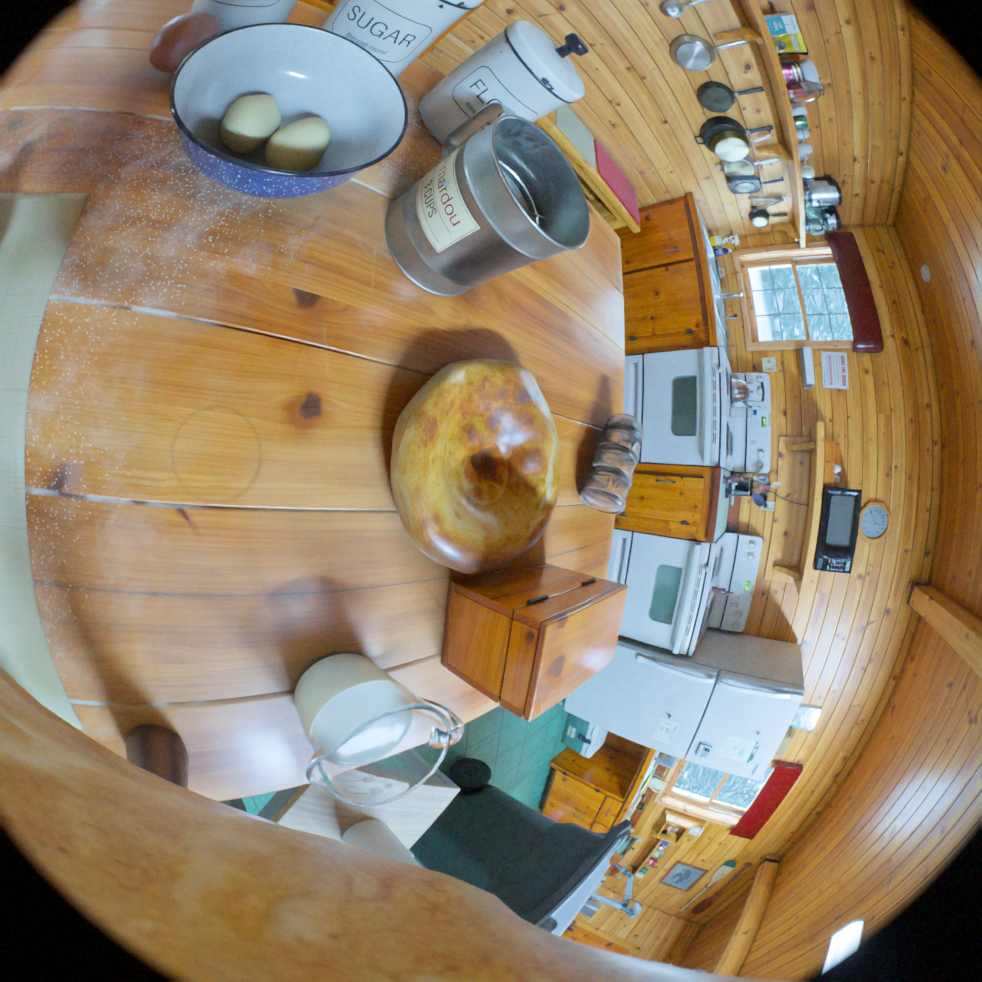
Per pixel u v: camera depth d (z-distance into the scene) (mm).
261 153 169
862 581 1368
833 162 952
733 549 2091
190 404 172
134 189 106
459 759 1558
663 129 1376
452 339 330
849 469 1564
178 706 143
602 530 580
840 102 509
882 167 690
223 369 187
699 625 1719
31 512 81
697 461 1872
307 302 226
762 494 2020
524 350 409
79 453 113
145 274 133
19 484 73
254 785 169
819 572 1643
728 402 1929
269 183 140
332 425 250
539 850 854
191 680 157
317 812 307
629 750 2375
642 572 2045
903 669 875
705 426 1808
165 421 159
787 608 1769
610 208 1863
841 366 1615
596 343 542
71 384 105
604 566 598
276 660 210
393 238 262
